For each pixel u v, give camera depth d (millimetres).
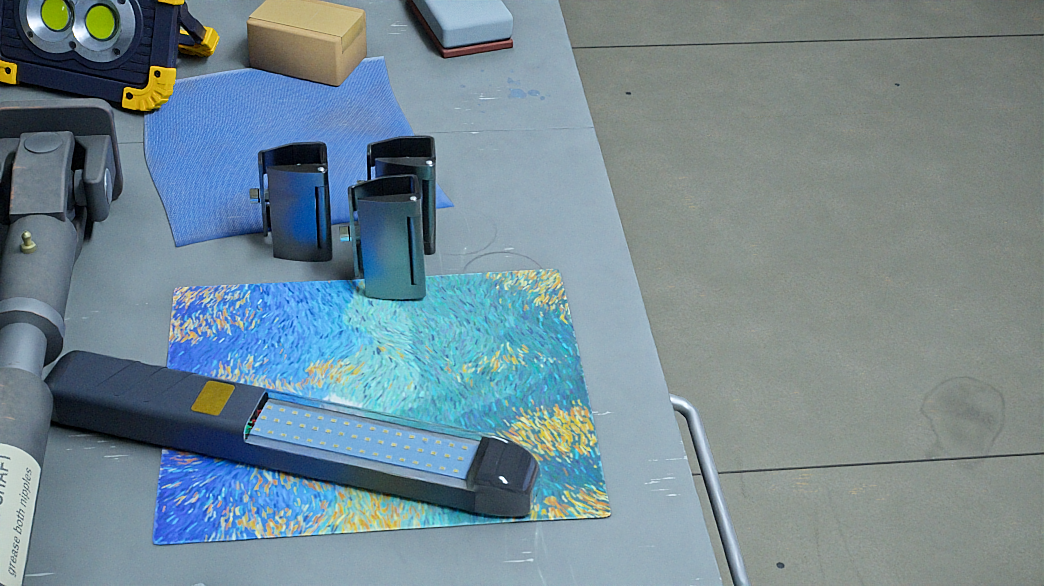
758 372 2436
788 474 2265
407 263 1110
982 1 3415
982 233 2744
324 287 1140
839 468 2278
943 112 3052
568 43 1431
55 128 1168
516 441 1022
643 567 944
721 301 2570
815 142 2952
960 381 2437
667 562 948
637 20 3293
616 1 3354
